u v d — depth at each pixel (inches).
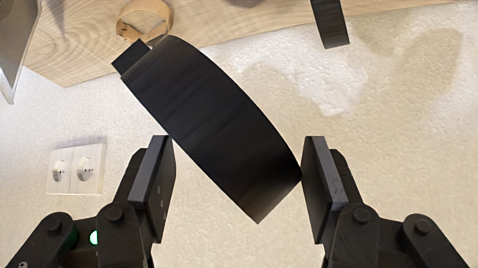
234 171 3.44
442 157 10.38
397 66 12.21
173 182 4.65
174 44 3.84
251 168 3.53
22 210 18.59
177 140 3.28
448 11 11.95
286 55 14.43
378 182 11.11
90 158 16.98
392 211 10.55
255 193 3.69
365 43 13.11
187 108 3.36
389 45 12.64
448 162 10.22
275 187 3.88
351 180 3.77
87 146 16.95
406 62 12.10
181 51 3.69
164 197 4.04
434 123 10.89
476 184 9.49
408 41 12.34
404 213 10.34
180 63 3.58
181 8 12.91
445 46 11.58
